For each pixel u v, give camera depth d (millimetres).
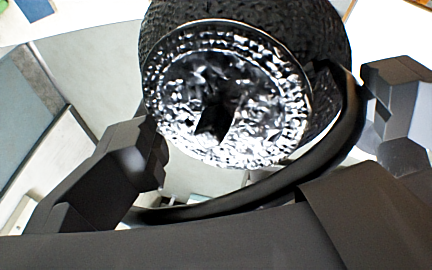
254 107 100
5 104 1855
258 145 115
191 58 94
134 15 625
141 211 70
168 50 94
